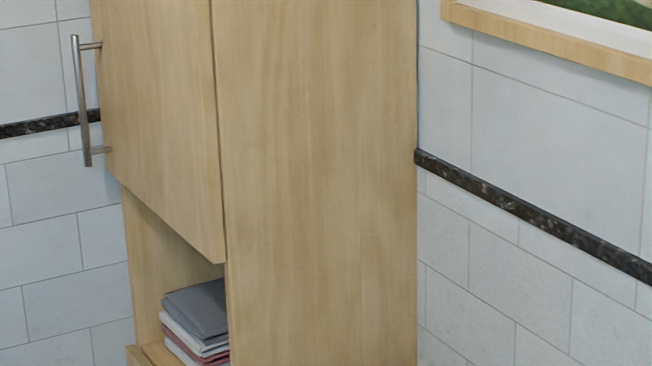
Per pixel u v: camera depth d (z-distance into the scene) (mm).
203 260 1894
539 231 1330
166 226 1842
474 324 1493
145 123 1564
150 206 1616
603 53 1150
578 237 1259
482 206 1424
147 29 1482
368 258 1548
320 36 1411
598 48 1156
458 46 1409
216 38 1345
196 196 1442
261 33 1371
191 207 1466
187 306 1811
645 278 1175
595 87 1201
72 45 1651
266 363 1518
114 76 1647
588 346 1290
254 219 1443
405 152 1526
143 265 1843
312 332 1540
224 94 1371
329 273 1525
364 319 1576
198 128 1389
